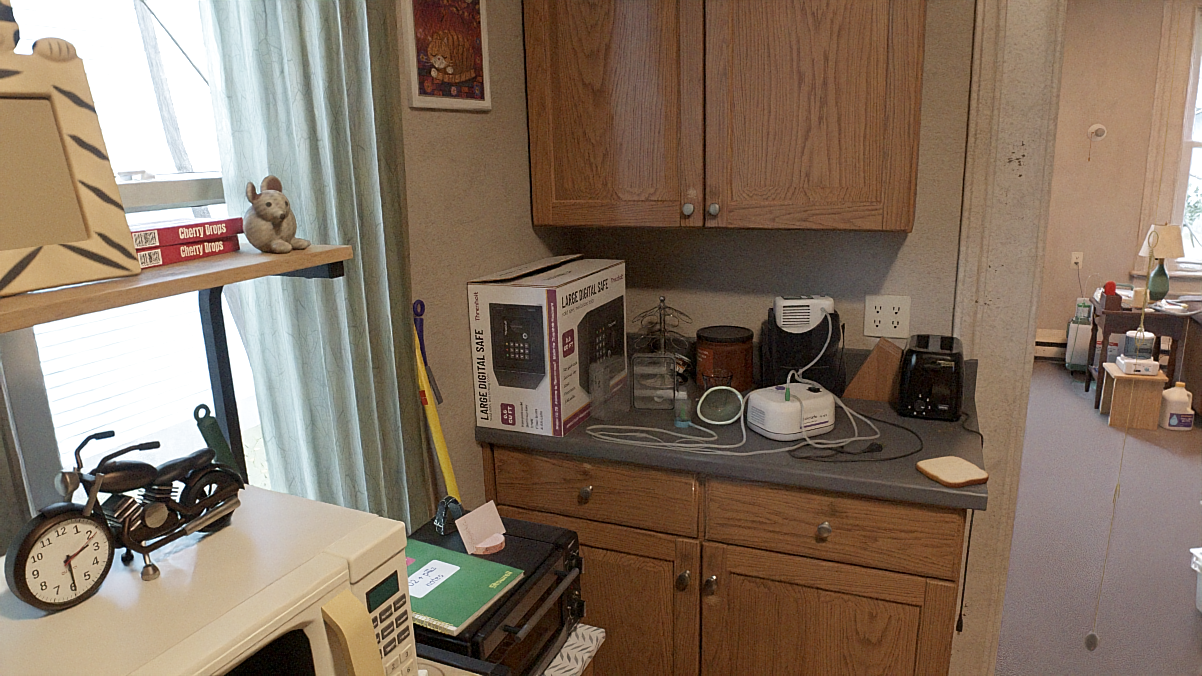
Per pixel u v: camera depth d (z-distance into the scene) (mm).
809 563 1624
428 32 1563
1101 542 2977
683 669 1814
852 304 2057
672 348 2260
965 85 1829
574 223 1981
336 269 869
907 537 1527
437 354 1699
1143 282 5065
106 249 662
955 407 1772
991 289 1898
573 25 1859
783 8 1663
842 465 1573
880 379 1942
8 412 876
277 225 815
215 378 983
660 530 1755
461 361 1790
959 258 1904
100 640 568
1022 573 2790
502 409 1821
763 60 1705
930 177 1909
